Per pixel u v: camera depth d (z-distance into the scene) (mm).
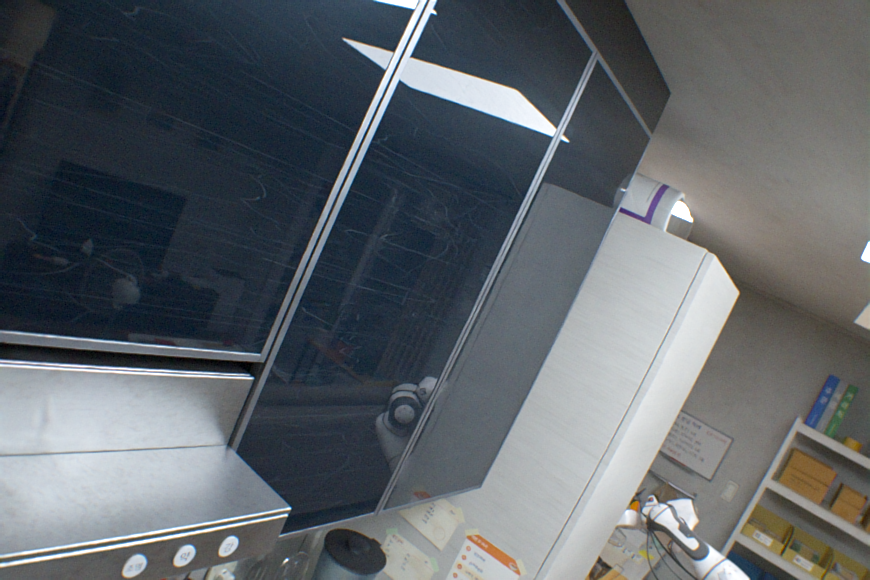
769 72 907
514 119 824
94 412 521
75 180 424
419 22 617
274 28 497
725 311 1576
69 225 434
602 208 1181
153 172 470
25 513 420
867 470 3196
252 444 698
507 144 837
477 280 930
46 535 411
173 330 549
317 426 779
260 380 663
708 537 3597
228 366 656
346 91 586
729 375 3679
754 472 3519
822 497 3042
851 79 789
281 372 685
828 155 1097
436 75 672
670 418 1606
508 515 1326
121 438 555
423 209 757
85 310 472
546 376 1328
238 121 510
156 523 488
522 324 1122
